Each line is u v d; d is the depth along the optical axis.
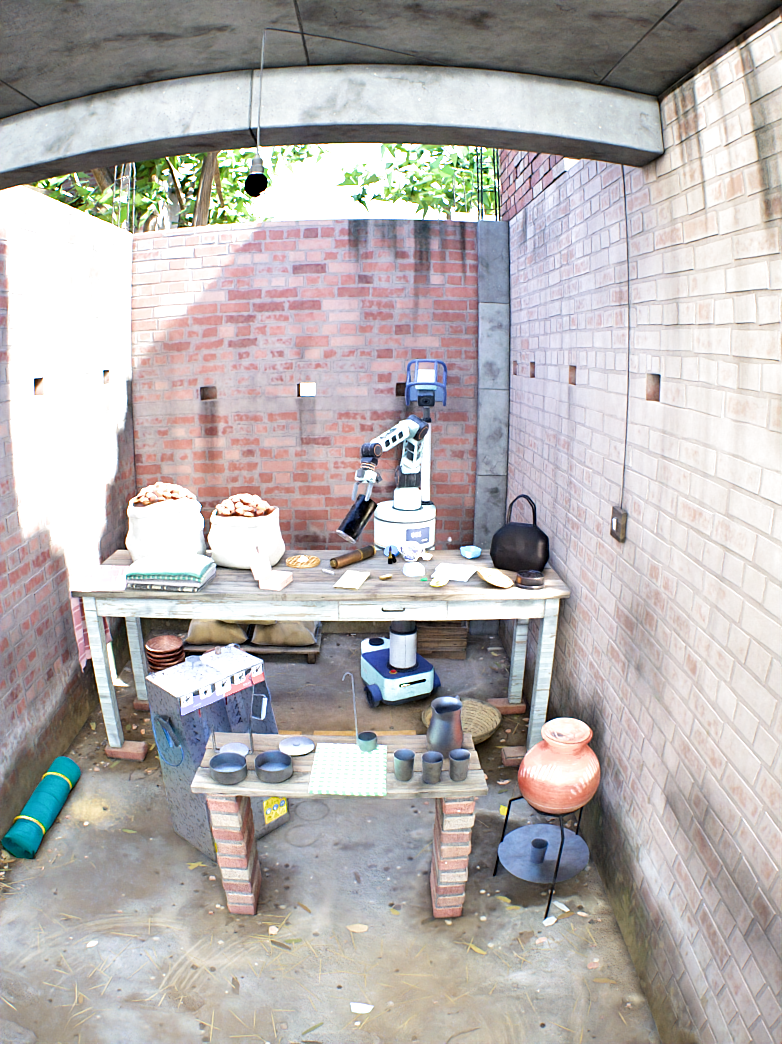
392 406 4.649
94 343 3.820
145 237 4.288
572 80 1.699
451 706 2.280
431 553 3.654
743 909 1.311
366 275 4.403
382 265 4.384
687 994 1.474
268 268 4.378
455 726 2.205
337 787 2.060
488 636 5.010
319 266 4.381
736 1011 1.177
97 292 3.771
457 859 2.206
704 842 1.615
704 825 1.635
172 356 4.532
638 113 1.721
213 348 4.523
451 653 4.631
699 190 1.588
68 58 1.370
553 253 3.241
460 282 4.418
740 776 1.482
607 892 2.332
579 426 3.010
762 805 1.344
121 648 4.385
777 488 1.385
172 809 2.730
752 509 1.511
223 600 3.103
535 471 3.899
